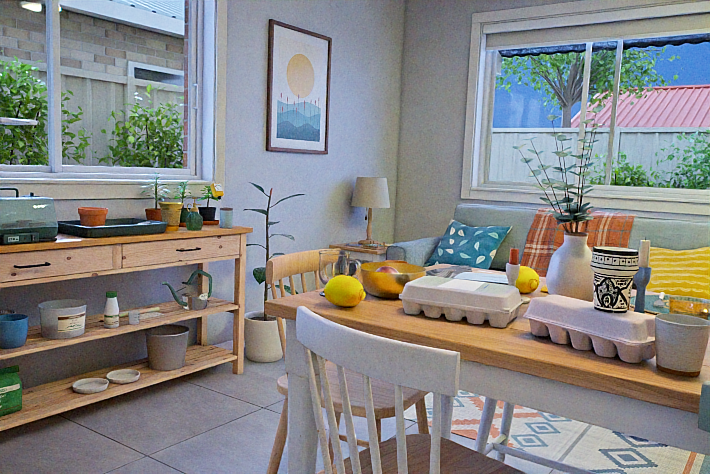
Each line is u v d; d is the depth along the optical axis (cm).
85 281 283.8
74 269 243.4
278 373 325.6
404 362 98.4
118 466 221.6
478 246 390.2
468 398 300.1
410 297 140.2
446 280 146.8
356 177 445.5
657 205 382.8
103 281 291.0
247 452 235.8
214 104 334.0
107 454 230.1
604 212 376.8
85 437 243.3
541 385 116.3
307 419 150.9
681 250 345.6
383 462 134.9
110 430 250.2
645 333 110.2
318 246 418.0
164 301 320.2
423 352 96.7
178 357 294.8
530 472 229.9
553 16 412.2
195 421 261.8
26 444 235.8
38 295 267.0
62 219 272.2
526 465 235.2
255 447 240.2
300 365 149.1
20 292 260.8
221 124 337.7
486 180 460.5
